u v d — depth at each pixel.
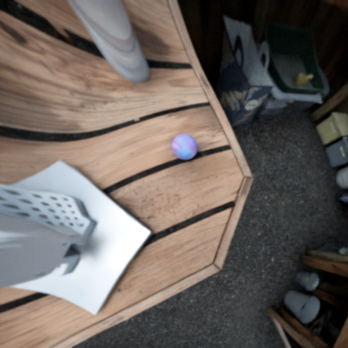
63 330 0.143
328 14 0.800
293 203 1.254
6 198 0.103
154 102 0.164
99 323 0.160
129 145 0.161
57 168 0.120
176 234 0.198
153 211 0.184
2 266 0.075
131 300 0.179
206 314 1.036
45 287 0.124
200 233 0.210
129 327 0.825
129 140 0.160
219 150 0.210
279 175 1.175
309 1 0.719
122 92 0.147
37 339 0.137
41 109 0.126
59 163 0.121
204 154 0.203
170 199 0.191
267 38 0.595
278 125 1.142
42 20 0.128
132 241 0.163
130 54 0.133
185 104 0.182
